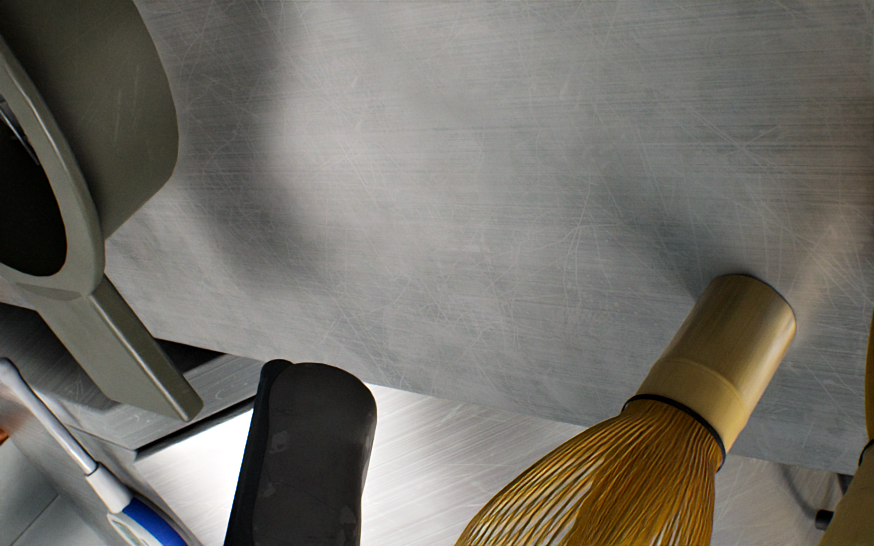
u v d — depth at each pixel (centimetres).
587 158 30.8
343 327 47.2
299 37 34.9
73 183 38.1
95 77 38.8
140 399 51.0
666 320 33.7
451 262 38.7
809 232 27.6
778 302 29.6
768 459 35.4
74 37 37.8
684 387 27.9
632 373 36.7
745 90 25.7
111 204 42.8
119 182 42.3
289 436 11.5
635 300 33.9
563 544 23.9
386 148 36.3
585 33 27.6
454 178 35.2
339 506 11.0
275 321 51.0
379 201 38.7
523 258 35.9
